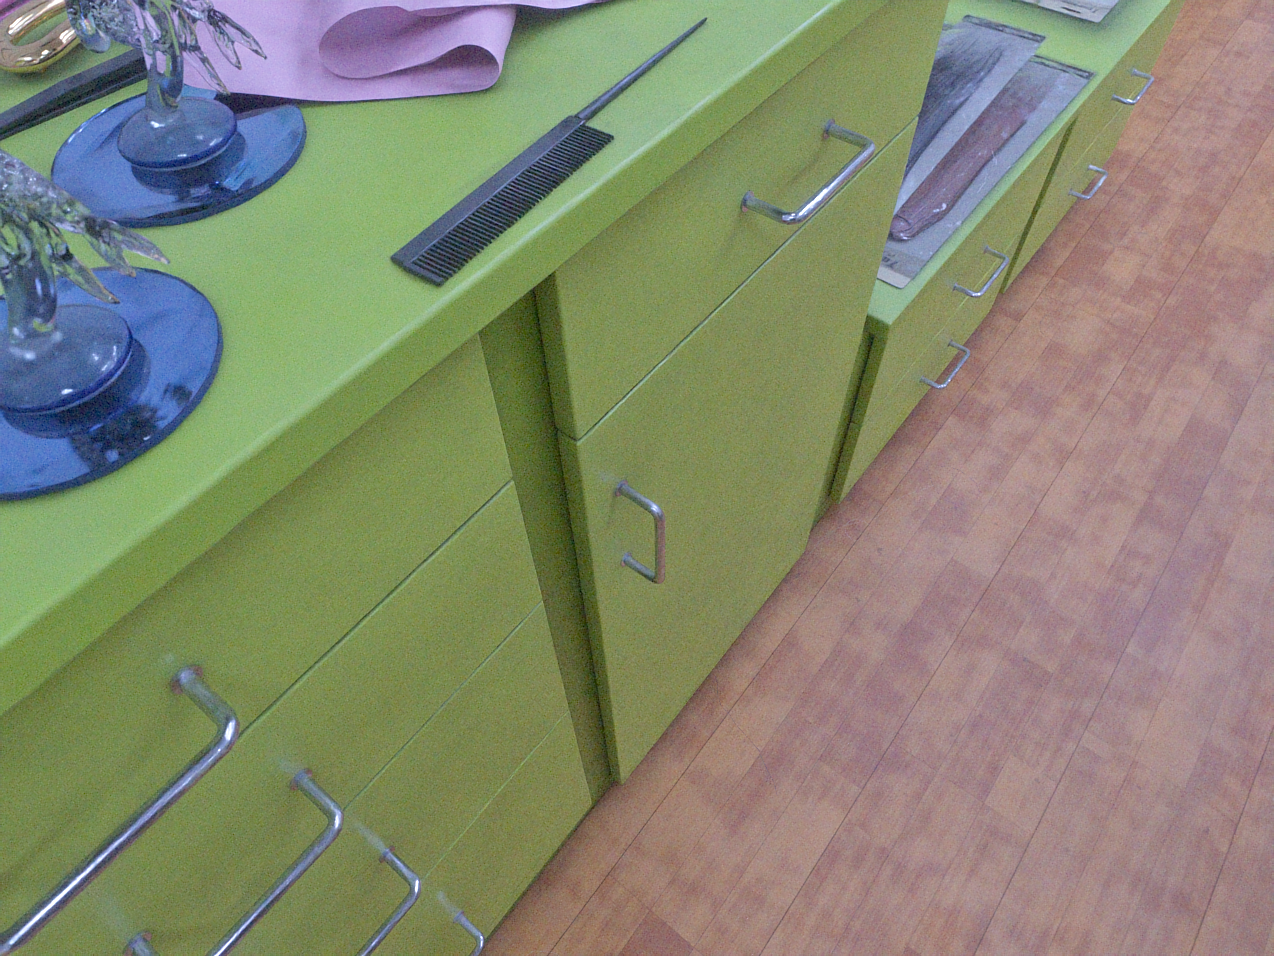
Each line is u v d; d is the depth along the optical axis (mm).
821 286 711
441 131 363
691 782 1094
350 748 467
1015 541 1292
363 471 358
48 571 239
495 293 320
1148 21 1287
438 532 428
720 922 999
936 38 637
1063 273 1640
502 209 328
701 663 1070
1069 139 1293
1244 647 1184
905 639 1203
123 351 274
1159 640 1193
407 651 463
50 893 286
